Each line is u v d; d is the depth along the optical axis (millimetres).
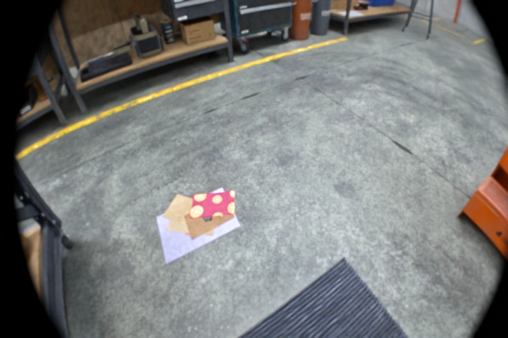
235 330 730
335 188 1131
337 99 1710
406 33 2981
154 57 1877
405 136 1400
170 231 985
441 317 713
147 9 2058
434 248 894
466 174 1169
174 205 1079
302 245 932
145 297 797
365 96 1739
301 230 979
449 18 3896
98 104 1788
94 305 765
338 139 1388
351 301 771
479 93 1838
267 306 780
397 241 927
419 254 882
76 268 859
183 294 809
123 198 1113
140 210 1063
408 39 2789
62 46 1773
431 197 1073
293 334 710
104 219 1028
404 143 1354
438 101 1704
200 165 1262
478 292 746
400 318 729
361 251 906
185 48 1985
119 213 1052
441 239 919
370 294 783
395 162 1245
